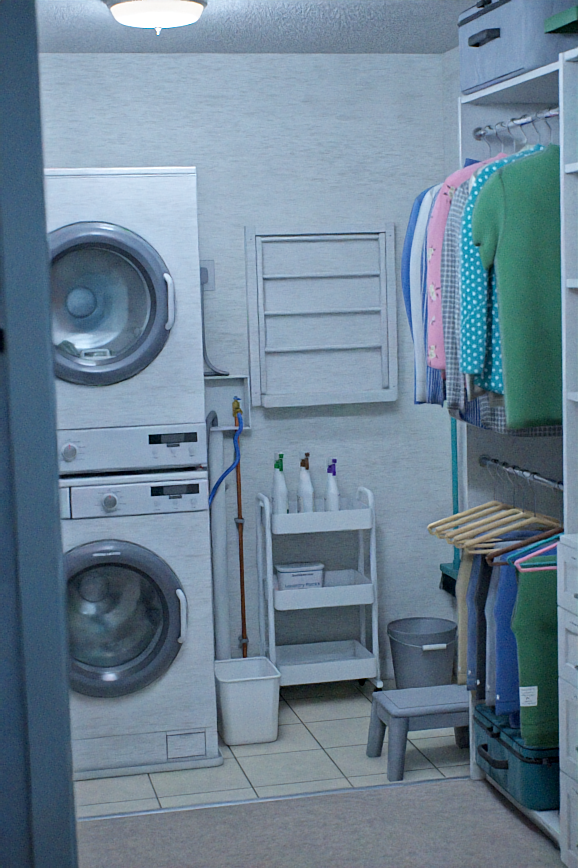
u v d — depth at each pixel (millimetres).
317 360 5702
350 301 5708
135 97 5460
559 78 3632
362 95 5646
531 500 4651
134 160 5482
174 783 4755
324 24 4943
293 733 5235
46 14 4599
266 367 5661
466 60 4341
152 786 4733
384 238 5675
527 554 4196
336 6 4616
